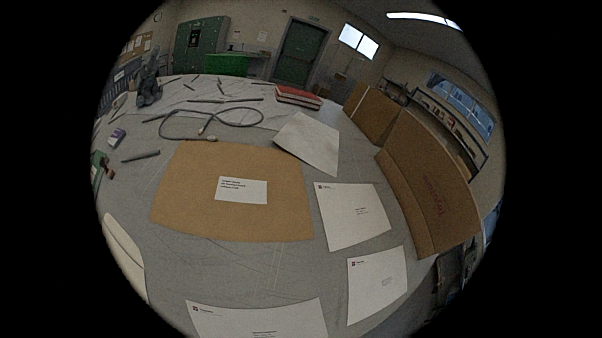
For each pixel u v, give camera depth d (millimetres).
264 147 324
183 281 73
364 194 331
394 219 302
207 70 932
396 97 2332
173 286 53
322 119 588
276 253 171
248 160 276
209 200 185
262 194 234
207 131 293
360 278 162
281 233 196
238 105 429
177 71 1811
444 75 1026
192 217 152
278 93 557
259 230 187
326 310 109
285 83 3410
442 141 1396
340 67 2937
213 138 267
